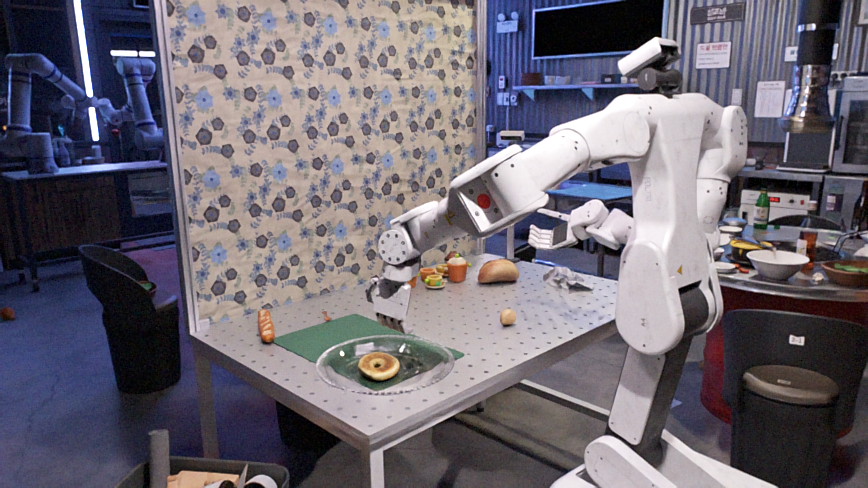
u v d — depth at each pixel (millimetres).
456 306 2021
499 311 1971
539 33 6134
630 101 1327
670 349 1432
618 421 1612
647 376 1525
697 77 5220
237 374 1670
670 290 1391
